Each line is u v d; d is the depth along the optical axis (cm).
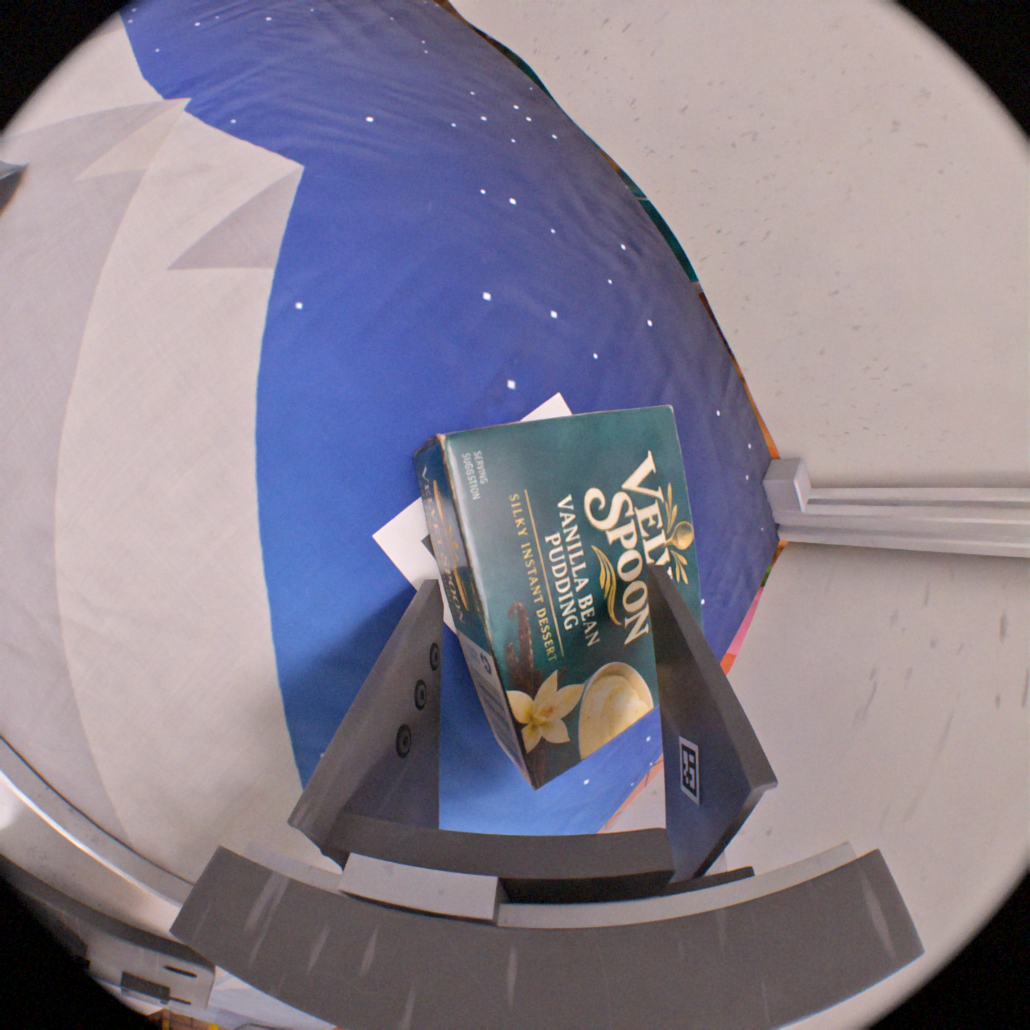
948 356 10.0
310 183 9.1
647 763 17.9
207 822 7.5
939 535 13.4
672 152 14.1
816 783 12.1
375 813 5.4
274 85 7.4
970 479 12.4
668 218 18.0
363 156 9.9
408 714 7.8
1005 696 6.3
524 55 12.9
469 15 10.7
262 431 9.3
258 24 5.7
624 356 16.0
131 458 7.3
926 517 13.5
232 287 8.4
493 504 9.0
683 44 7.9
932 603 12.8
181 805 7.1
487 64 12.1
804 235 12.8
